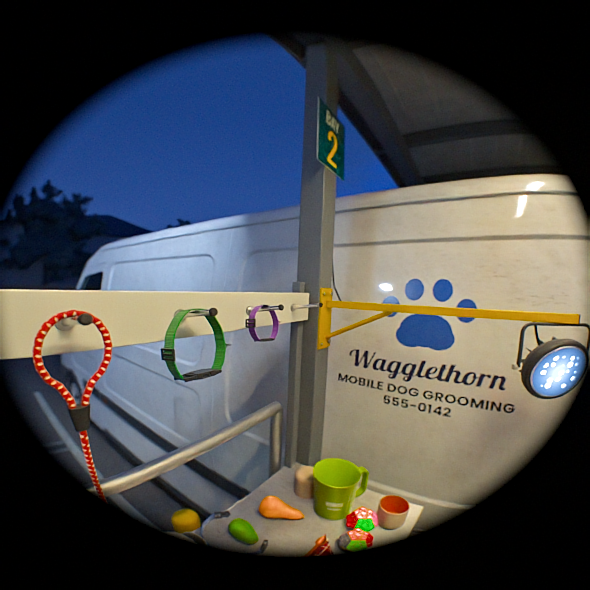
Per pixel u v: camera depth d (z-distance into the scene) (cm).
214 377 143.1
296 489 71.3
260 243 137.6
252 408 129.0
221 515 59.6
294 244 125.3
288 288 124.9
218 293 54.0
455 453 78.8
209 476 146.0
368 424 96.2
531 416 67.9
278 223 132.8
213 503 147.5
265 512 59.8
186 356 159.7
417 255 95.1
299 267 88.2
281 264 129.3
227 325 56.4
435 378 85.8
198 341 155.3
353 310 105.6
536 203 74.2
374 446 94.5
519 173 213.7
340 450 102.3
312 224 85.5
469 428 77.2
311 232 85.6
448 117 161.8
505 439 70.7
